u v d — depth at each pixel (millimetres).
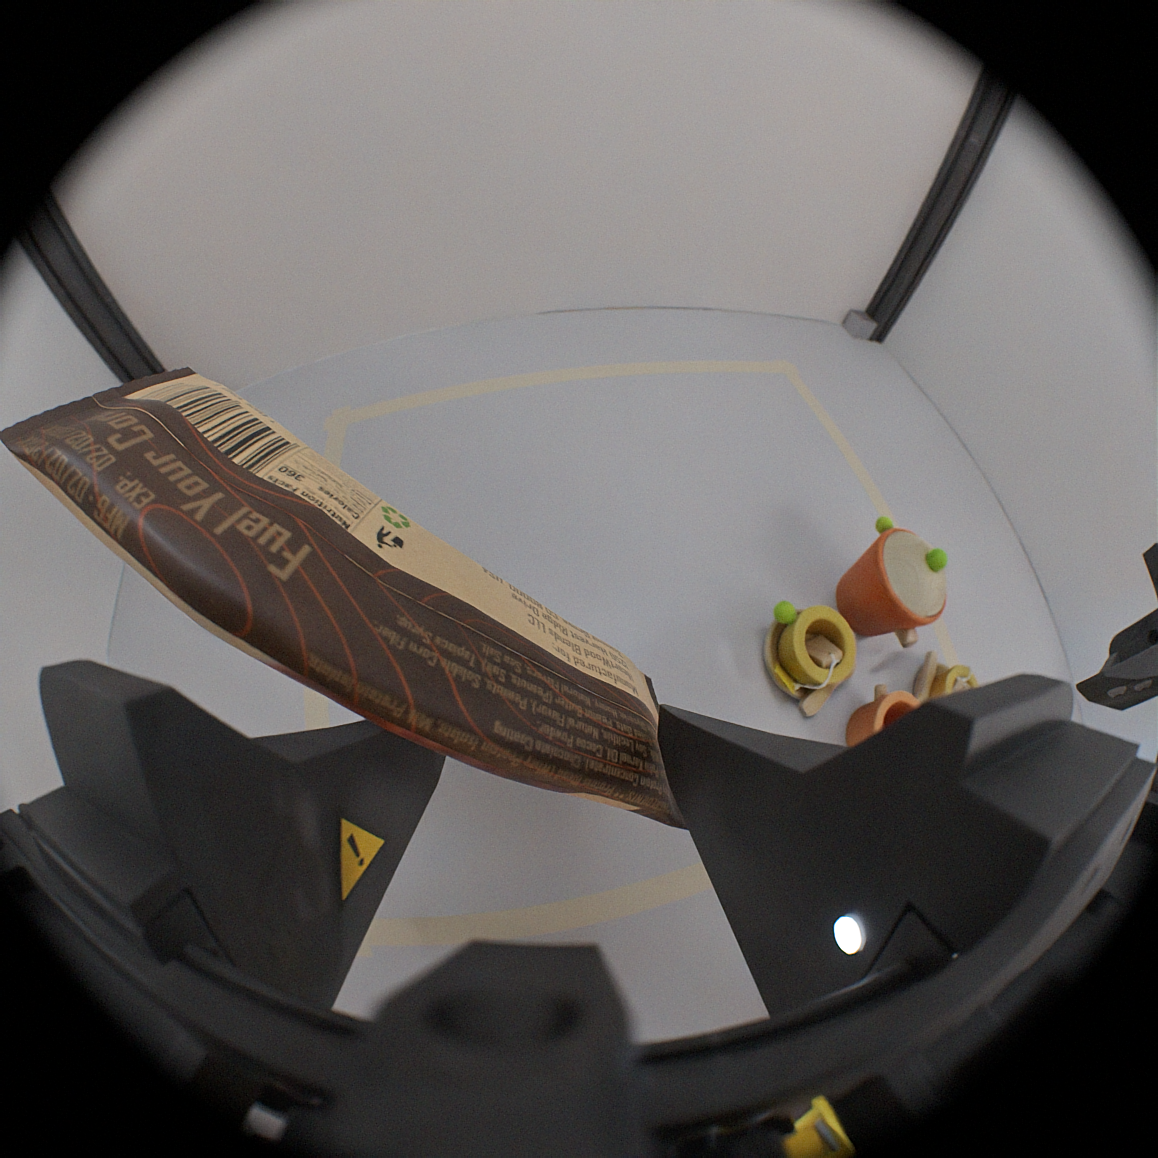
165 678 215
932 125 146
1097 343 136
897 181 237
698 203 302
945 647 256
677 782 78
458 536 281
